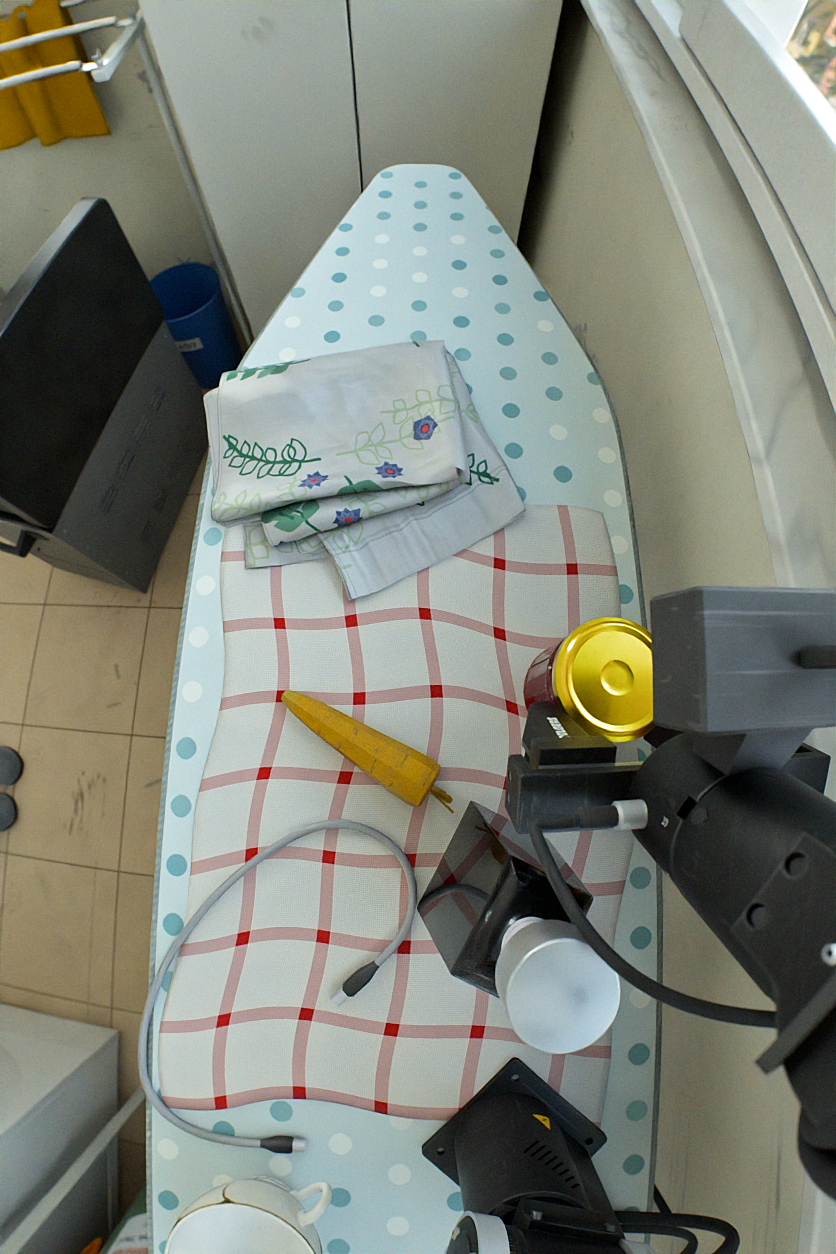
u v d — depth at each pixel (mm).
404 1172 264
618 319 572
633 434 545
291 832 331
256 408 402
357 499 382
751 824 135
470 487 394
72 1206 712
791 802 134
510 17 551
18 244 1235
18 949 1047
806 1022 79
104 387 914
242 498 385
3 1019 929
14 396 716
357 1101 279
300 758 346
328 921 315
